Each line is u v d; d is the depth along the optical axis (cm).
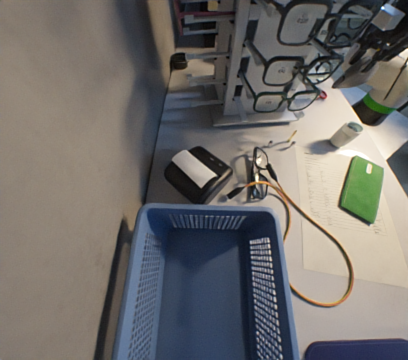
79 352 14.1
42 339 10.7
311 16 15.9
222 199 33.1
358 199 30.9
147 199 33.6
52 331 11.5
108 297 19.5
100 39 17.1
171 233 30.0
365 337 21.6
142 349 19.3
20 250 9.6
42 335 10.7
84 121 15.5
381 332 21.7
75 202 14.6
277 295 18.2
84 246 15.7
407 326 21.8
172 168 29.9
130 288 18.0
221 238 29.3
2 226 8.6
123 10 21.7
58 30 11.8
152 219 24.7
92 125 16.8
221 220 25.5
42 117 11.1
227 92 35.1
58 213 12.6
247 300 24.6
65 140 13.3
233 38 25.8
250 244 27.2
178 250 28.6
